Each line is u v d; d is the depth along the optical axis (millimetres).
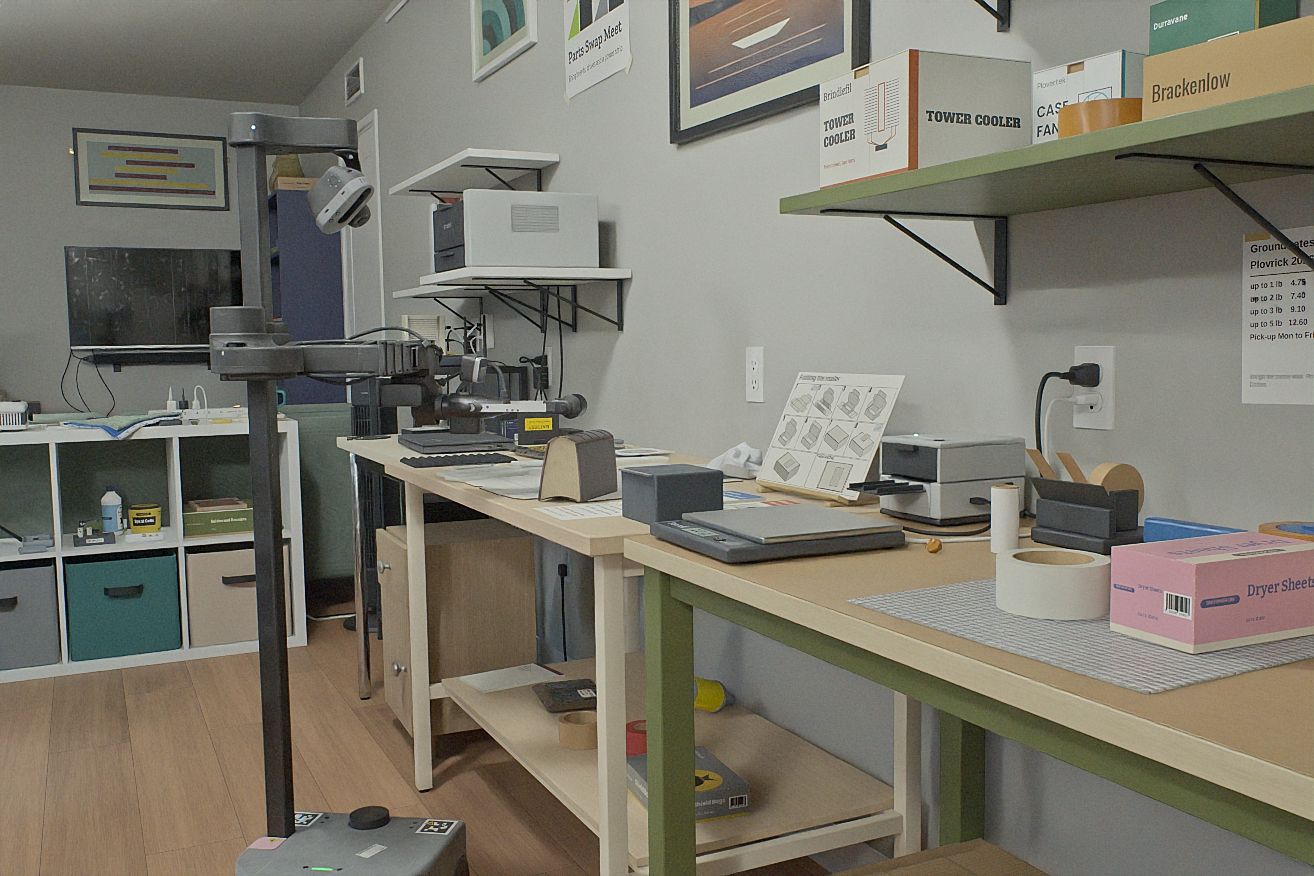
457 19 4106
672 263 2727
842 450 1885
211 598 3880
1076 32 1606
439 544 2837
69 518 4038
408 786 2727
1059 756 932
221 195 6832
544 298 3485
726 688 2599
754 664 2483
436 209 3056
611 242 3030
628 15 2865
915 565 1358
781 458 2028
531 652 2953
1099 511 1406
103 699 3436
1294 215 1333
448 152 4287
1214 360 1437
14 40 5413
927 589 1215
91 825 2531
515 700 2513
